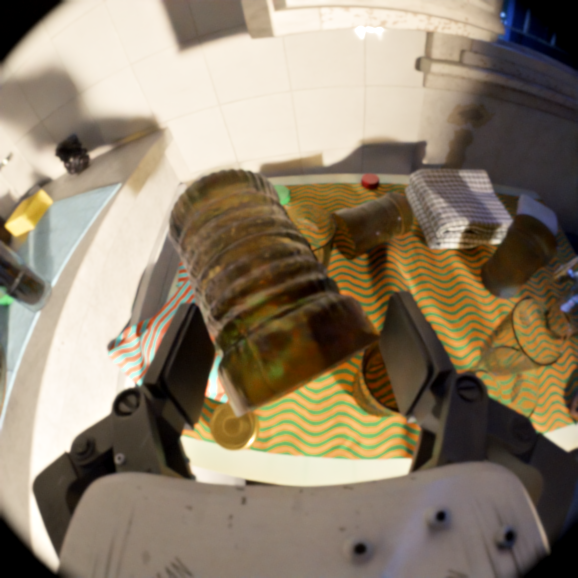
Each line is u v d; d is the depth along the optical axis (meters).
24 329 0.208
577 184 0.508
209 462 0.265
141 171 0.369
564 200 0.584
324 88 0.406
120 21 0.228
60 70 0.262
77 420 0.231
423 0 0.123
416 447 0.065
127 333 0.354
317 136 0.504
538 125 0.389
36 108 0.307
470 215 0.323
